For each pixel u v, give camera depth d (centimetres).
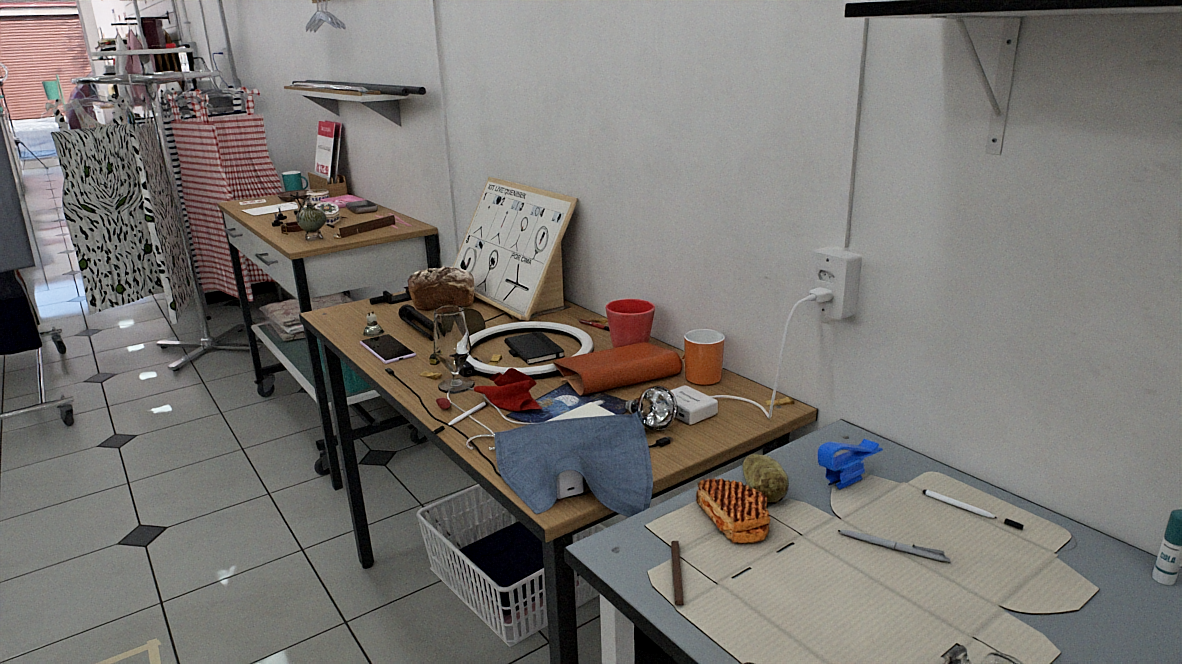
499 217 206.8
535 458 117.1
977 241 107.9
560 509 111.7
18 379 364.2
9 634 201.1
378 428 280.9
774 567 97.6
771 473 110.3
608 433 129.5
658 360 151.1
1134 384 95.4
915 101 110.4
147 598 214.2
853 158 120.2
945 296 114.0
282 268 250.1
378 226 260.8
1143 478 97.1
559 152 189.0
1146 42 85.6
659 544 103.3
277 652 194.1
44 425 317.4
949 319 114.3
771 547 101.5
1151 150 87.8
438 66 228.9
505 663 188.9
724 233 149.0
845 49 117.6
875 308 124.7
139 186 349.1
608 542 104.0
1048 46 94.1
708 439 130.0
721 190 146.8
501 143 211.3
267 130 417.9
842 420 135.0
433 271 195.8
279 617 206.0
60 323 440.3
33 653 194.5
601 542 104.1
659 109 155.6
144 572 225.1
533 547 222.1
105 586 219.3
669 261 164.6
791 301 139.1
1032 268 102.4
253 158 368.3
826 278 127.5
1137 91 87.5
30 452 295.6
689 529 105.8
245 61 422.5
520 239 196.4
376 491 264.1
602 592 97.4
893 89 112.7
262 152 368.7
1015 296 105.3
